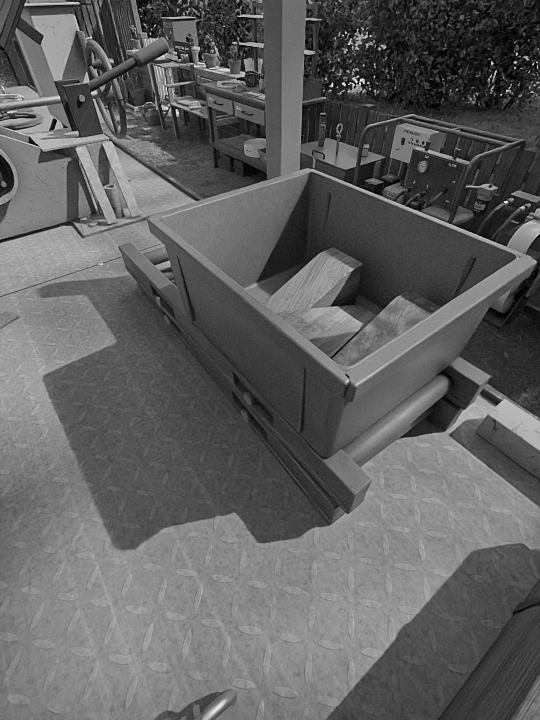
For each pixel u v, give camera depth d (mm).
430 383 519
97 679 378
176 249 446
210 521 489
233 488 521
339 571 446
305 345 311
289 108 650
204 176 4049
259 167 3579
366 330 479
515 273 384
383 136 3188
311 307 529
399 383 407
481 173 2682
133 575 445
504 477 528
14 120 2025
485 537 471
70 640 401
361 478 404
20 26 860
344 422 366
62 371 685
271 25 578
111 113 1246
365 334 476
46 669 384
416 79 5796
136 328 770
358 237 583
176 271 521
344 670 381
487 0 5056
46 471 543
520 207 1838
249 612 417
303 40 596
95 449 568
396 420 476
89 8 6504
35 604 425
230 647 395
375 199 528
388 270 563
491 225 2783
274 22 571
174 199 1240
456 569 446
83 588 436
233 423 599
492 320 2243
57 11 1317
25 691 372
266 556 458
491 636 400
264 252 635
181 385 657
